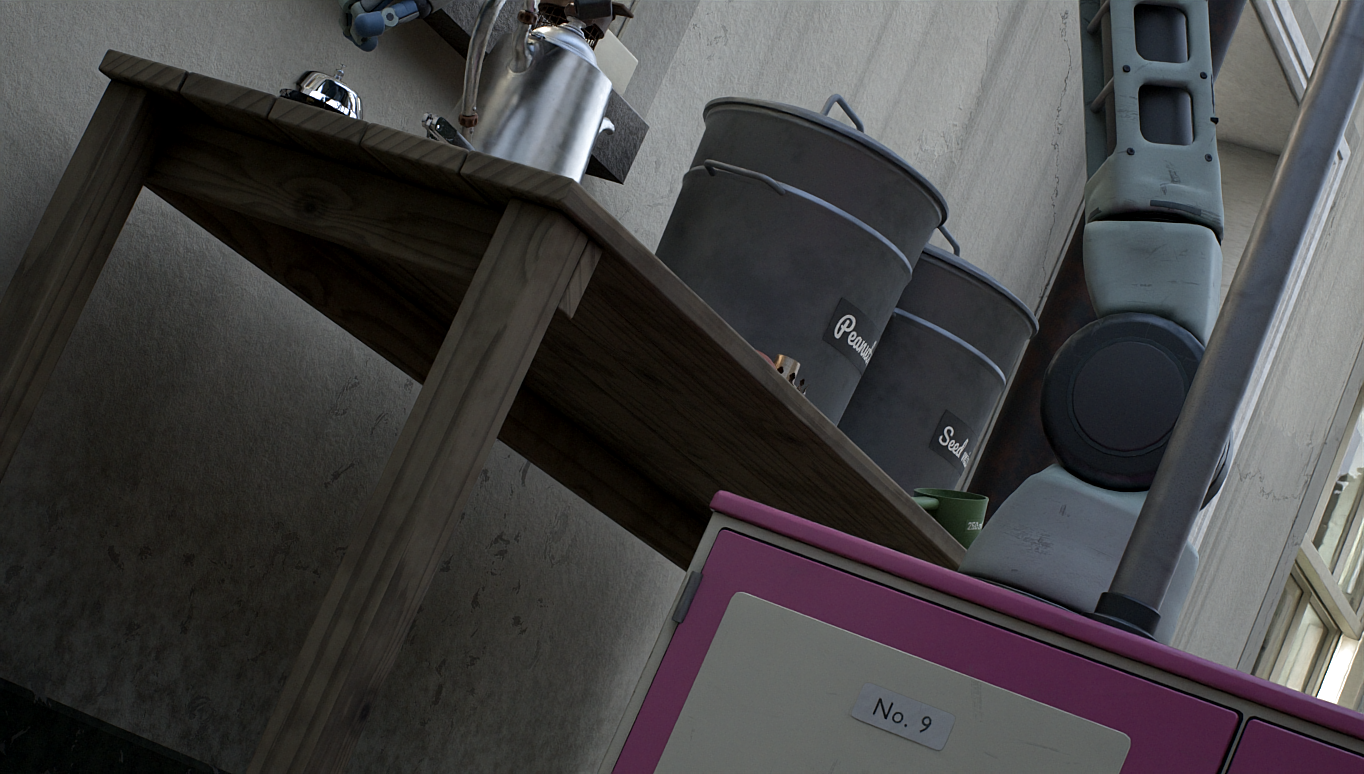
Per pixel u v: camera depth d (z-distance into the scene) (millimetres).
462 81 2344
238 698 2316
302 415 2284
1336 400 4979
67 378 2016
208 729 2290
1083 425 1720
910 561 1450
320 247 2105
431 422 1629
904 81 3068
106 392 2059
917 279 2630
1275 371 4590
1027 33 3320
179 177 1865
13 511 2003
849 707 1432
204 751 2294
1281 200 1447
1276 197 1450
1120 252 1768
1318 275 4658
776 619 1474
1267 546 4849
